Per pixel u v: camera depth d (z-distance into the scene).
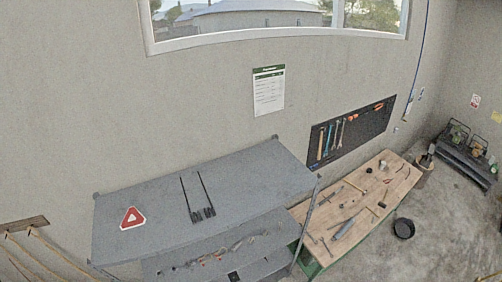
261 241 1.235
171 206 0.835
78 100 0.638
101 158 0.807
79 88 0.621
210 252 1.156
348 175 2.248
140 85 0.772
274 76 1.098
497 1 1.286
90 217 0.893
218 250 1.159
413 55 1.916
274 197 0.887
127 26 0.627
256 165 1.077
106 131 0.771
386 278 1.722
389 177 2.145
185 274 1.003
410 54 1.859
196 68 0.870
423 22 1.743
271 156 1.138
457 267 1.414
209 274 1.019
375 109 1.818
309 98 1.330
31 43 0.393
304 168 1.043
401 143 3.191
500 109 2.075
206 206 0.845
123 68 0.698
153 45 0.758
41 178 0.626
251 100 1.109
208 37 0.866
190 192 0.913
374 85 1.698
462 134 3.158
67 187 0.743
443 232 2.008
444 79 3.332
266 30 0.989
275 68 1.076
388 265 1.869
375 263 1.942
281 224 1.344
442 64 2.894
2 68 0.312
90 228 0.920
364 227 1.628
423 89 2.644
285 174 1.012
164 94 0.850
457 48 2.770
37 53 0.433
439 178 2.978
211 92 0.967
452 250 1.687
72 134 0.675
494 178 2.018
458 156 2.899
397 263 1.855
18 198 0.531
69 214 0.798
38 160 0.591
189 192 0.913
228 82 0.987
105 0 0.523
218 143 1.138
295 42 1.060
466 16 2.245
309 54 1.149
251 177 1.001
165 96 0.857
